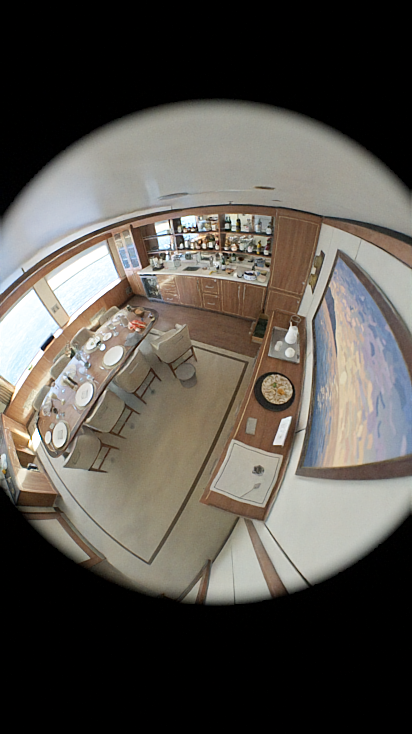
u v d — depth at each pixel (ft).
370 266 1.359
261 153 0.291
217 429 6.007
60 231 0.799
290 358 4.564
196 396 7.020
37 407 3.982
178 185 0.901
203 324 10.123
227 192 1.633
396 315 0.822
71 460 2.805
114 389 7.344
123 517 3.280
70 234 1.329
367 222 1.158
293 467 2.328
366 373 1.280
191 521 3.522
